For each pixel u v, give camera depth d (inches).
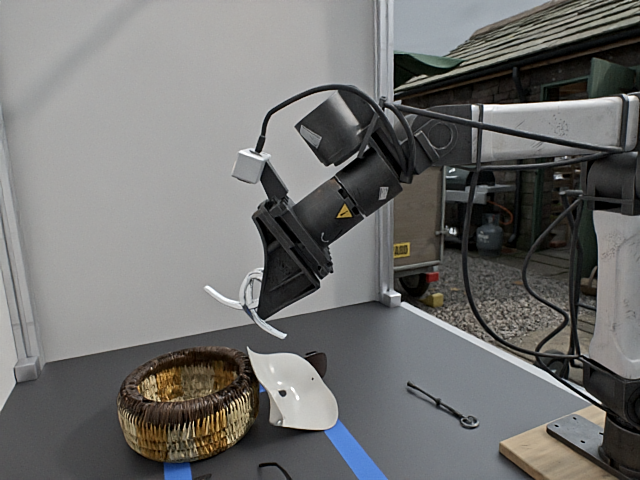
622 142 16.59
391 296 47.33
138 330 39.75
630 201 17.41
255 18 39.53
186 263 40.57
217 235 41.36
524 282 21.54
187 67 37.82
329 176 45.26
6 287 33.57
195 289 41.33
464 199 199.97
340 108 15.62
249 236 42.70
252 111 40.80
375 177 16.08
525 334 111.47
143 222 38.40
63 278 36.50
